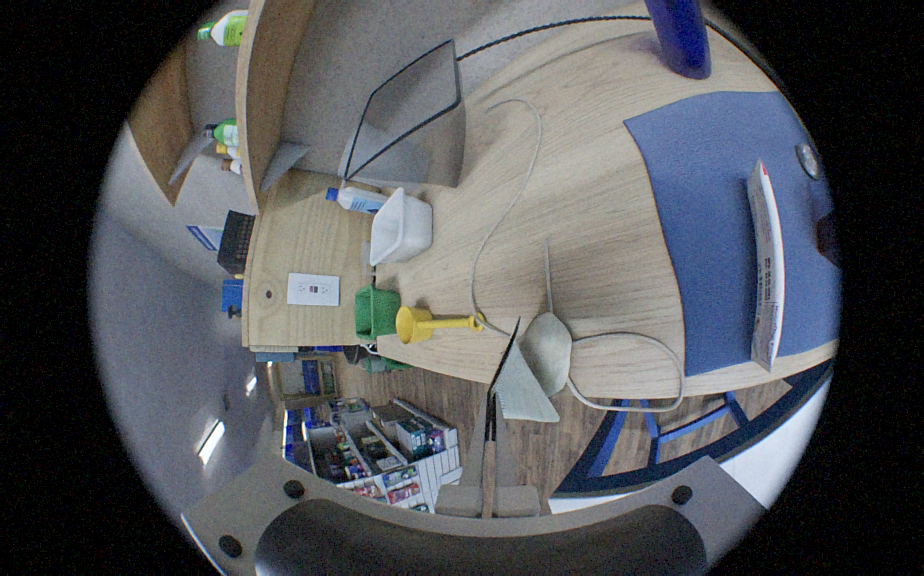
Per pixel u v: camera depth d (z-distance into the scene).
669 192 0.122
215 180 0.349
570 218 0.205
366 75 0.271
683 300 0.116
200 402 0.923
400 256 0.422
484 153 0.308
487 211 0.297
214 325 1.723
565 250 0.209
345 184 0.602
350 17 0.126
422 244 0.382
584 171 0.190
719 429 0.329
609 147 0.165
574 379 0.189
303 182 0.502
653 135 0.123
